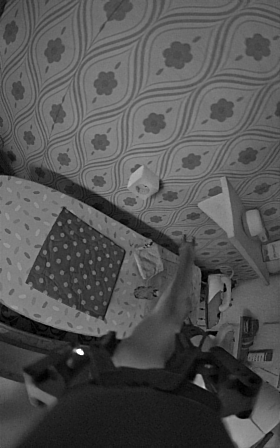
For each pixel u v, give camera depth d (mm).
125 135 347
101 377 60
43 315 322
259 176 346
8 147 399
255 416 64
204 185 433
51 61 192
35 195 378
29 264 333
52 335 991
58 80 232
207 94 226
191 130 303
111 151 395
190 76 206
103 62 204
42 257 357
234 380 57
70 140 375
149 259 568
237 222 347
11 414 210
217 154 336
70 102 280
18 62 176
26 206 356
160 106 272
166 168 413
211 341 230
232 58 152
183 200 510
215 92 218
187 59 180
